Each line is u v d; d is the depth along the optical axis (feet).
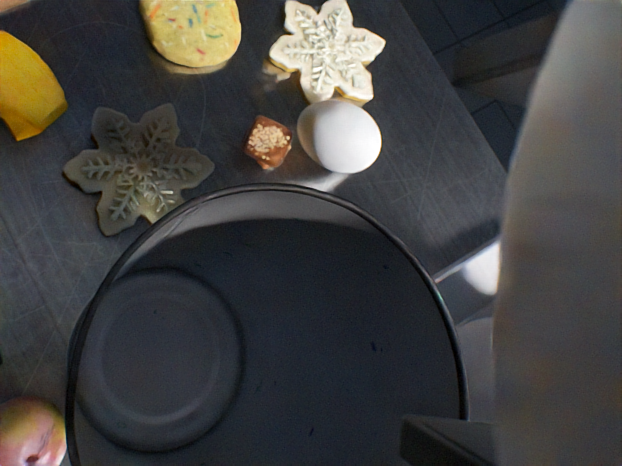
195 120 1.200
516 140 5.274
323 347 0.748
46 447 0.856
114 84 1.173
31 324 1.006
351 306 0.653
